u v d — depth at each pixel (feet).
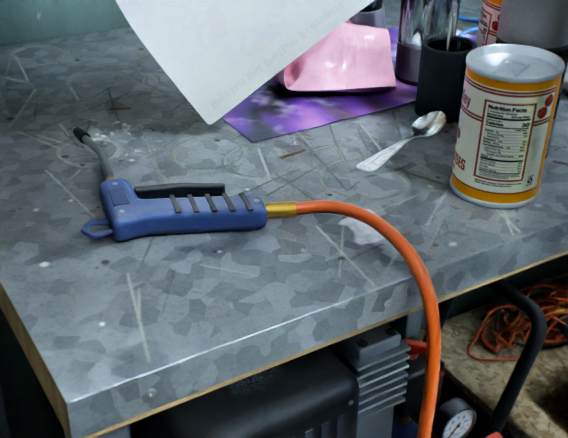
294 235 2.112
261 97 2.836
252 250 2.051
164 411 3.072
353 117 2.713
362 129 2.650
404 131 2.642
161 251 2.040
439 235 2.124
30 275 1.948
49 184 2.313
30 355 1.826
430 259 2.030
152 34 2.301
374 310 1.952
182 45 2.373
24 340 1.844
